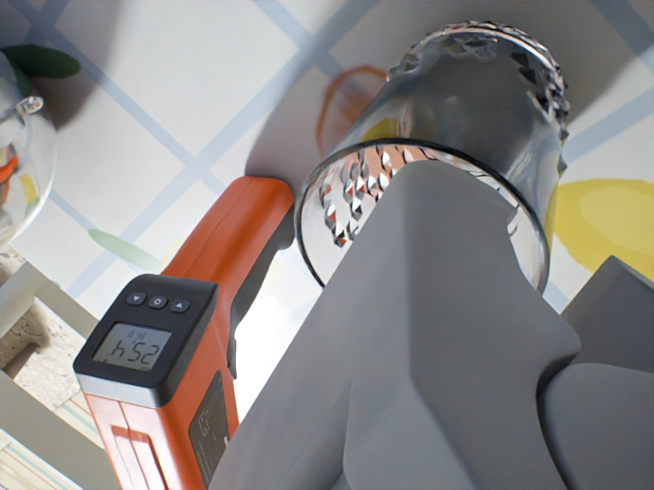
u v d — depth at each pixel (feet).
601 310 0.467
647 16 0.831
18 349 7.103
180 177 1.266
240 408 1.655
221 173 1.225
